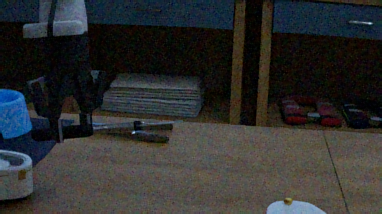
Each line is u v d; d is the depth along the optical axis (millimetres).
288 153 1294
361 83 3321
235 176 1155
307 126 2850
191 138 1374
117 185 1091
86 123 927
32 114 1514
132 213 979
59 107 888
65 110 2937
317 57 3312
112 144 1313
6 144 1274
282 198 1057
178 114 2937
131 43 3416
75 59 869
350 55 3286
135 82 3021
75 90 905
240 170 1187
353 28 2649
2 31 3487
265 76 2775
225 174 1164
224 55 3372
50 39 859
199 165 1208
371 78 3306
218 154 1275
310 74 3343
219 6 2696
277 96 3399
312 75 3343
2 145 1267
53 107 902
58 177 1114
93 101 937
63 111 2940
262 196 1064
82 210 980
